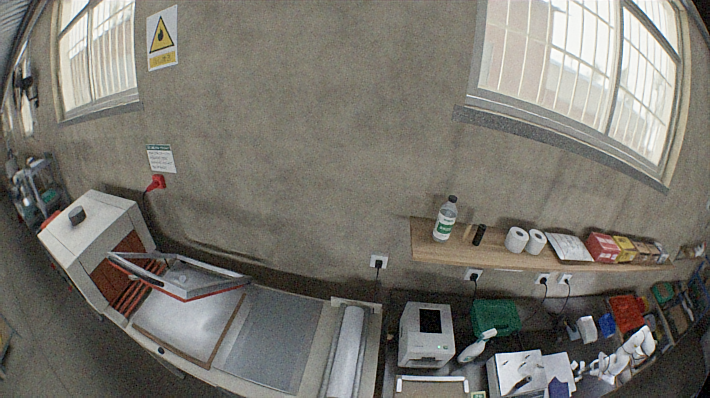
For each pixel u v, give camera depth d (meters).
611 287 1.091
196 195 1.239
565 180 0.825
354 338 0.974
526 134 0.773
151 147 1.113
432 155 0.911
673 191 0.563
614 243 0.766
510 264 0.817
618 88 0.580
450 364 0.931
